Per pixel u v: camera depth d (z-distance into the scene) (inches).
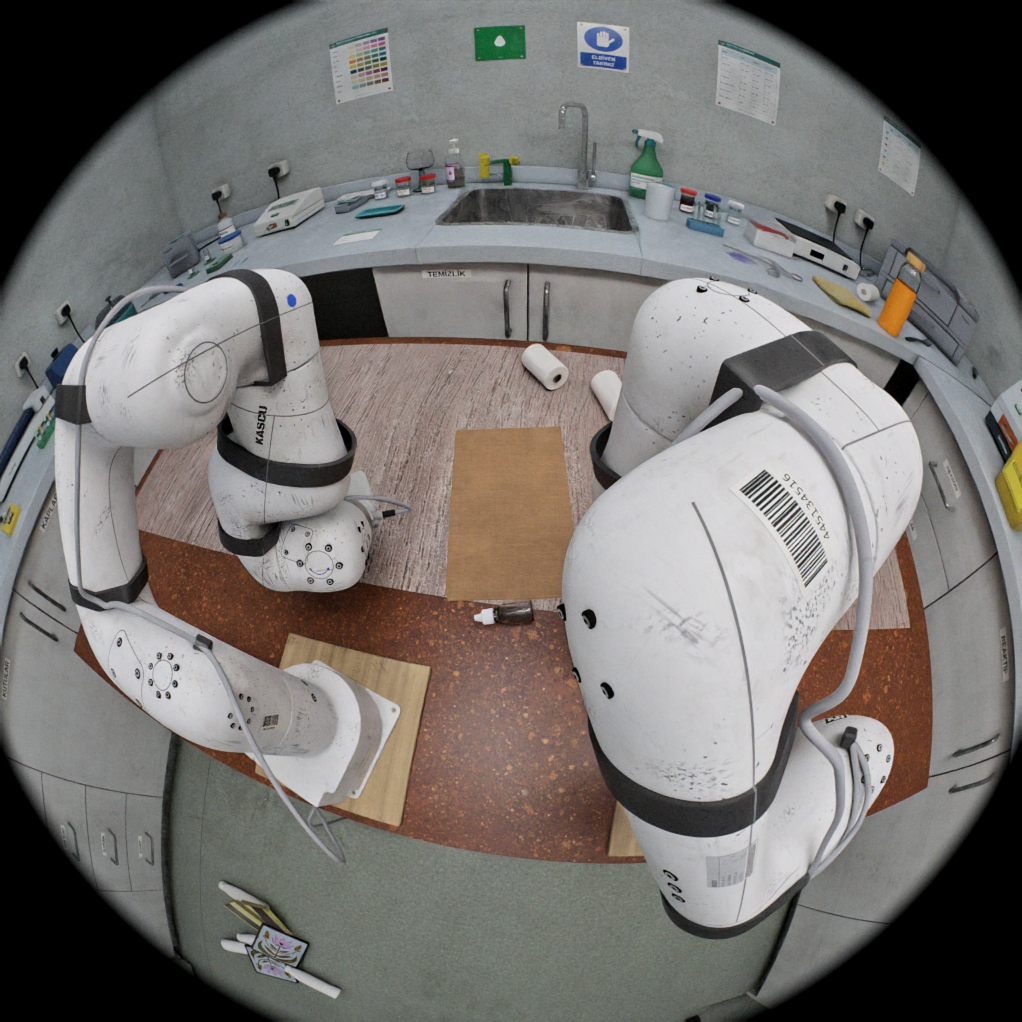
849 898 14.52
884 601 18.36
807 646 3.13
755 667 2.94
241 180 37.74
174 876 25.05
